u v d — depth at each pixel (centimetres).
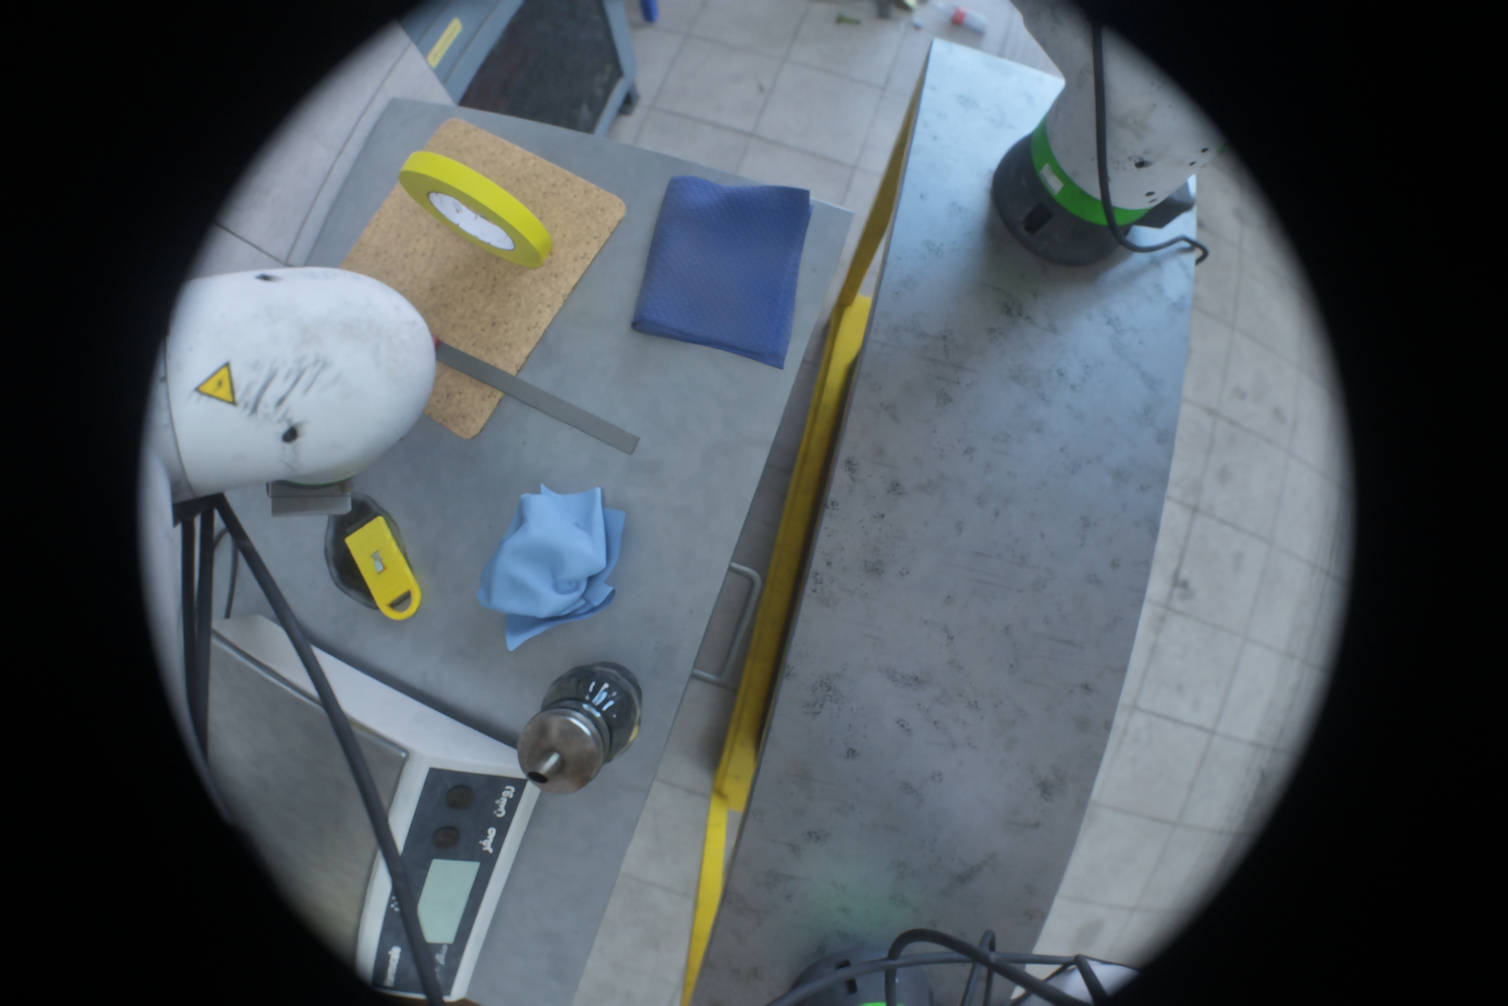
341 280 22.3
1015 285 50.9
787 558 116.5
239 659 36.9
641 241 47.8
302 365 20.5
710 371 47.3
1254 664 129.7
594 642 46.5
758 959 48.7
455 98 74.5
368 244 47.6
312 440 22.1
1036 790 49.2
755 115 135.7
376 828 20.1
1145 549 49.9
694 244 46.7
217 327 18.0
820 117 135.6
